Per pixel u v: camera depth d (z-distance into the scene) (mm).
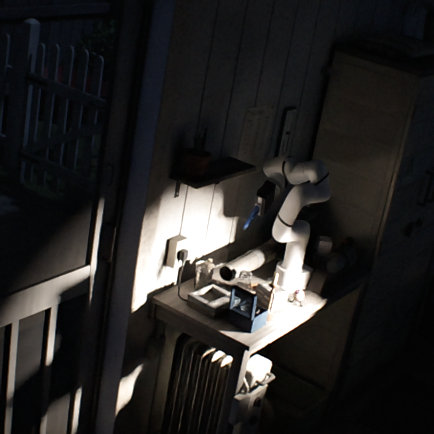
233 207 3598
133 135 3000
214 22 3029
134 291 3170
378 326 4288
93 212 3030
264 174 3721
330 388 4087
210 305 3226
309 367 4239
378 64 3692
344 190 3919
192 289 3431
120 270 3175
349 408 4285
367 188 3848
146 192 3020
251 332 3183
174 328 3553
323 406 4058
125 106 2940
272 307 3359
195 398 3471
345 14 3810
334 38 3804
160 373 3589
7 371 2928
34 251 2846
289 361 4302
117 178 3045
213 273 3595
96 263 3118
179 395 3544
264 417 3780
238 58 3235
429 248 4527
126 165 3002
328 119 3889
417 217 4187
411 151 3789
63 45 2619
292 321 3326
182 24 2843
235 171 3275
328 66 3829
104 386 3364
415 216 4156
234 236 3692
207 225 3487
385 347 4505
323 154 3942
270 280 3606
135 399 3498
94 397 3392
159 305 3306
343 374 4135
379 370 4642
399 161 3733
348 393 4342
